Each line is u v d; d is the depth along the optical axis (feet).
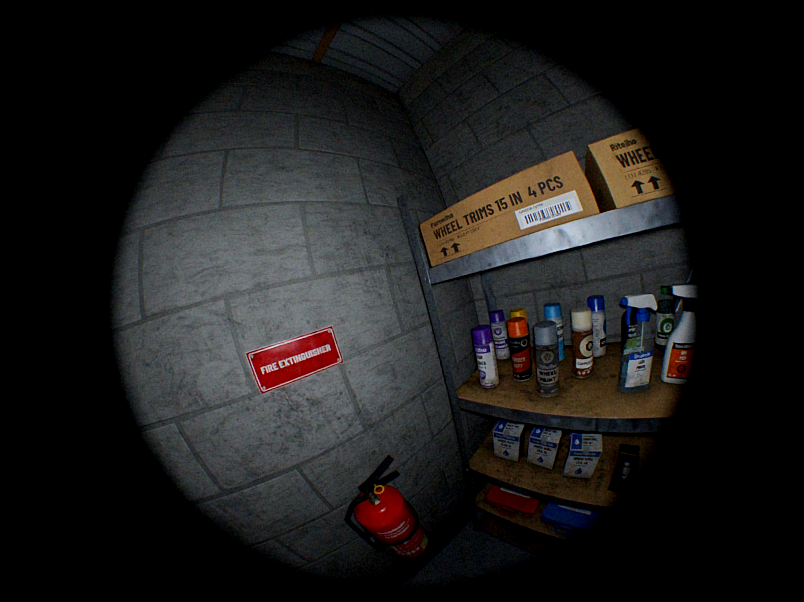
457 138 2.230
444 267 1.556
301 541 0.739
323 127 1.546
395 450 1.641
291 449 1.057
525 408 1.230
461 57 1.381
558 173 0.713
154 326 0.562
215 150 0.813
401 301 1.960
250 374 1.010
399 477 1.600
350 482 1.265
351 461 1.333
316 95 1.467
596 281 1.472
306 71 1.318
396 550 0.886
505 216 1.066
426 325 2.154
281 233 1.268
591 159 0.559
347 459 1.316
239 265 1.044
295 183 1.349
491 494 1.884
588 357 1.144
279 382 1.117
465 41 1.123
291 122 1.286
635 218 0.441
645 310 0.620
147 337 0.510
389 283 1.900
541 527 1.011
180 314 0.719
